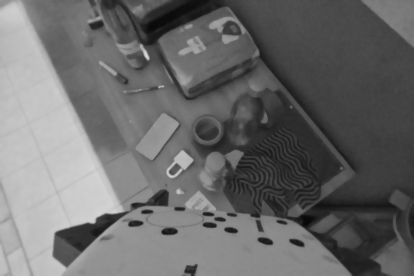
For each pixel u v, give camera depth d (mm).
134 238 74
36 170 1423
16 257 1273
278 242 80
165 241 71
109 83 727
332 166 638
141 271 54
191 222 92
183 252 64
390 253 454
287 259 67
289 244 80
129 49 642
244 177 615
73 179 1404
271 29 649
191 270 54
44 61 1672
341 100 561
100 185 1391
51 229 1316
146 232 79
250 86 375
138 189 1382
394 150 503
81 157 1446
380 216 600
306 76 627
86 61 754
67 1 1847
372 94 475
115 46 771
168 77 732
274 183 584
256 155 629
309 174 596
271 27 644
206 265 58
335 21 459
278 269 60
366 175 630
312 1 480
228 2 770
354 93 514
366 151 580
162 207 120
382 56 414
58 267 1255
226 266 58
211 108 697
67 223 1325
